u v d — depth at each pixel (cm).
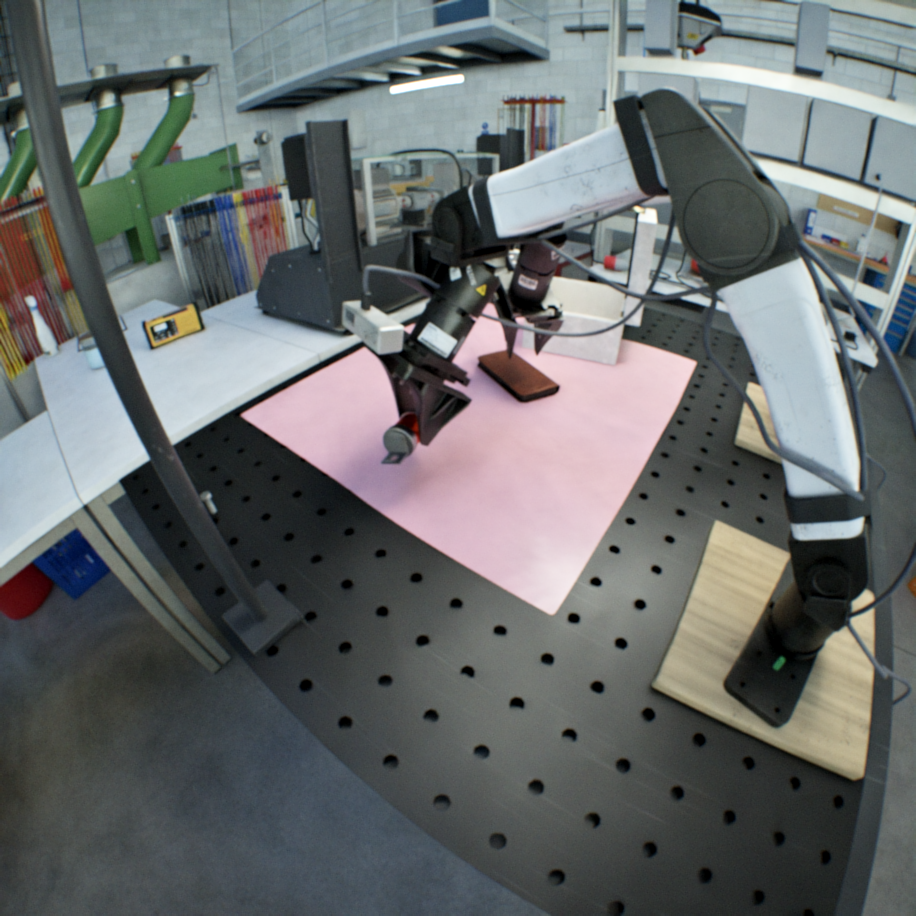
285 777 87.7
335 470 54.6
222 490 52.0
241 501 50.4
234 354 106.0
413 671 34.1
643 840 22.0
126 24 345.1
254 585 40.7
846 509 21.9
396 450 48.1
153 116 473.9
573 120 444.5
